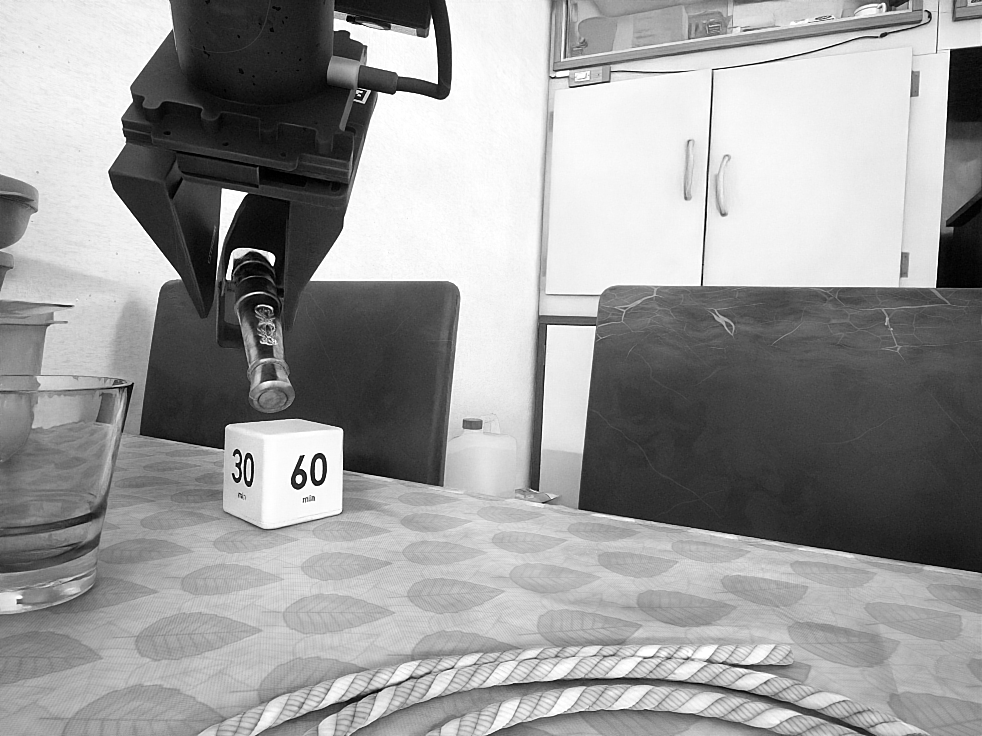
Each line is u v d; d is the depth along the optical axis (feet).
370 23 1.012
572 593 1.016
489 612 0.934
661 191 6.027
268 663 0.762
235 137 0.734
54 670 0.716
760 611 0.973
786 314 1.662
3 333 1.559
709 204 5.875
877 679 0.777
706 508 1.684
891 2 1.315
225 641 0.809
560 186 6.509
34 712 0.636
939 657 0.838
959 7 4.968
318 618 0.889
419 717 0.670
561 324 6.562
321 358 2.129
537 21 6.247
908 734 0.629
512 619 0.914
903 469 1.482
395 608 0.934
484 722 0.633
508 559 1.161
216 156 0.721
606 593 1.021
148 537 1.187
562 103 6.472
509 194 5.908
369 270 4.078
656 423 1.768
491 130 5.497
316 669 0.755
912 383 1.494
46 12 2.242
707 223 5.888
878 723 0.652
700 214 5.865
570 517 1.456
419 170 4.524
